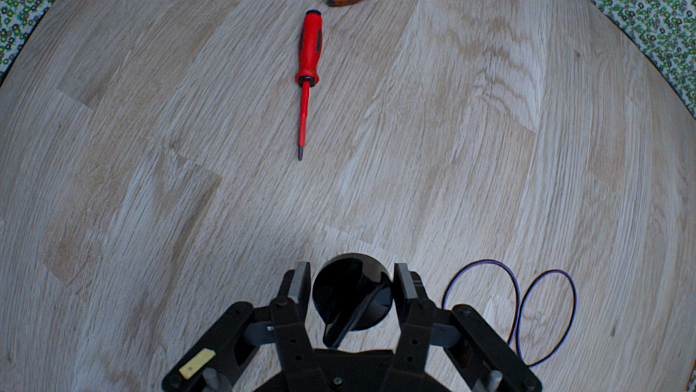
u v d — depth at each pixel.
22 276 0.269
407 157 0.358
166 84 0.339
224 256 0.318
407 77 0.375
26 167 0.294
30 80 0.311
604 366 0.347
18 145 0.295
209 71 0.347
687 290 0.401
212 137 0.336
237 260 0.319
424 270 0.340
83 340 0.274
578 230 0.374
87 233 0.298
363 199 0.345
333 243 0.334
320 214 0.337
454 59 0.388
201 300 0.307
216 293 0.311
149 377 0.281
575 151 0.393
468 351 0.121
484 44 0.400
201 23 0.357
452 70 0.385
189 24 0.355
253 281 0.318
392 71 0.373
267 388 0.085
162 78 0.339
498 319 0.341
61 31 0.330
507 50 0.405
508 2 0.426
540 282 0.354
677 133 0.462
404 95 0.370
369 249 0.337
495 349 0.098
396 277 0.163
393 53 0.378
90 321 0.281
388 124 0.361
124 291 0.295
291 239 0.329
